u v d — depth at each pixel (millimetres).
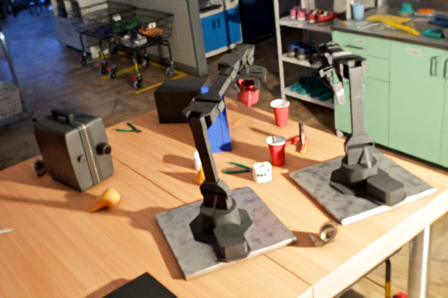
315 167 2088
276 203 1938
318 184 1979
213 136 2336
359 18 3608
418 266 2070
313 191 1942
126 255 1783
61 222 2010
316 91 4364
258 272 1626
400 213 1792
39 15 9331
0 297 1677
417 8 3639
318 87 4462
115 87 5567
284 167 2155
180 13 5322
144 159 2373
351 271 1650
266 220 1823
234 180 2117
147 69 5952
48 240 1918
